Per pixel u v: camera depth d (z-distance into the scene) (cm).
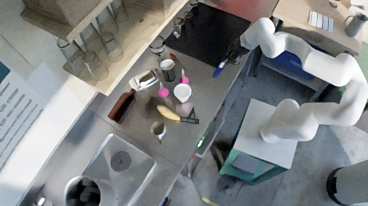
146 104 129.2
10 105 74.9
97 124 125.3
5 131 76.9
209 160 203.6
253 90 231.2
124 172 112.9
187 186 194.6
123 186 109.8
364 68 166.0
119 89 134.2
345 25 143.9
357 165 157.8
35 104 86.5
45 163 106.4
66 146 116.9
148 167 113.6
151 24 99.0
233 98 215.0
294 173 193.9
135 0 98.3
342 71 65.4
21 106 80.0
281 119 90.1
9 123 77.4
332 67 67.3
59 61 90.1
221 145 208.9
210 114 125.0
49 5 52.3
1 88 68.5
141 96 131.6
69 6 52.6
